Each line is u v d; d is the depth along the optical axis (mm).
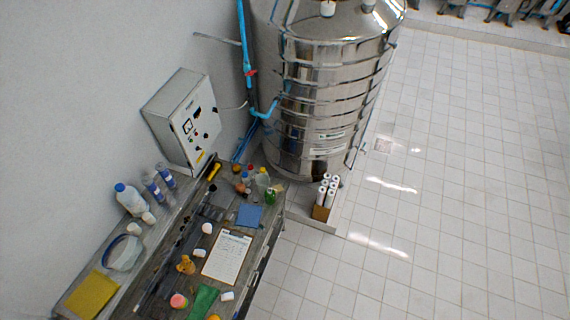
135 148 1359
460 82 3987
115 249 1323
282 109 1933
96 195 1222
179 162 1598
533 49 4380
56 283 1165
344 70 1591
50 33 867
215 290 1613
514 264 2546
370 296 2394
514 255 2592
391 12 1537
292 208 2701
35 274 1063
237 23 1912
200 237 1819
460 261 2561
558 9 4279
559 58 4306
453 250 2619
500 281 2463
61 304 1190
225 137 2277
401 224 2766
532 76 4061
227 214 1911
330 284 2450
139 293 1628
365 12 1480
